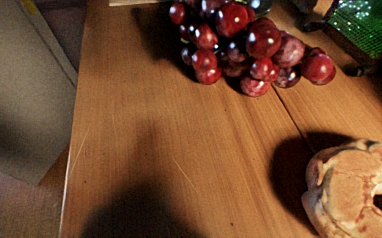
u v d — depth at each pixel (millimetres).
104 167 152
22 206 790
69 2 1646
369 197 115
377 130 172
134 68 212
